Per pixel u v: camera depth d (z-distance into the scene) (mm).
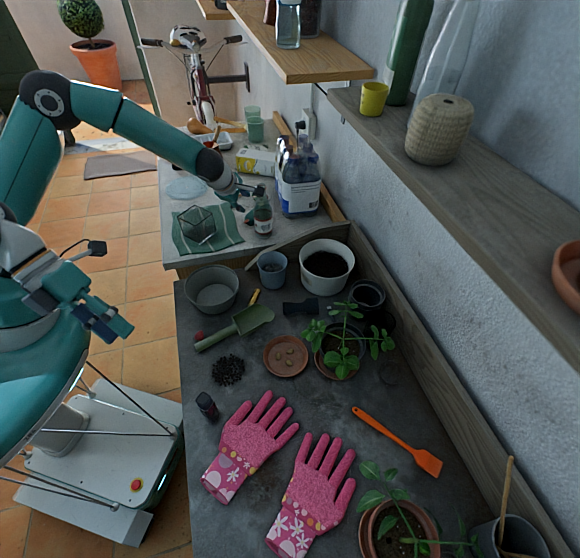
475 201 384
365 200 916
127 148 3125
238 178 817
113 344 1747
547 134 404
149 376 1636
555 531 488
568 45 364
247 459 634
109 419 1287
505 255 324
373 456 659
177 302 895
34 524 1237
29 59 2574
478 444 601
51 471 1165
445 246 631
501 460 551
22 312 660
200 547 557
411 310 750
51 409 662
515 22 415
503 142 464
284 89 1449
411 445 675
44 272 443
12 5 3493
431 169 429
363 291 864
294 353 800
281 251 957
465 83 509
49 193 2610
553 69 383
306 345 820
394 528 519
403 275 802
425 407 728
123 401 1398
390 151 457
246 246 993
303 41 853
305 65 724
